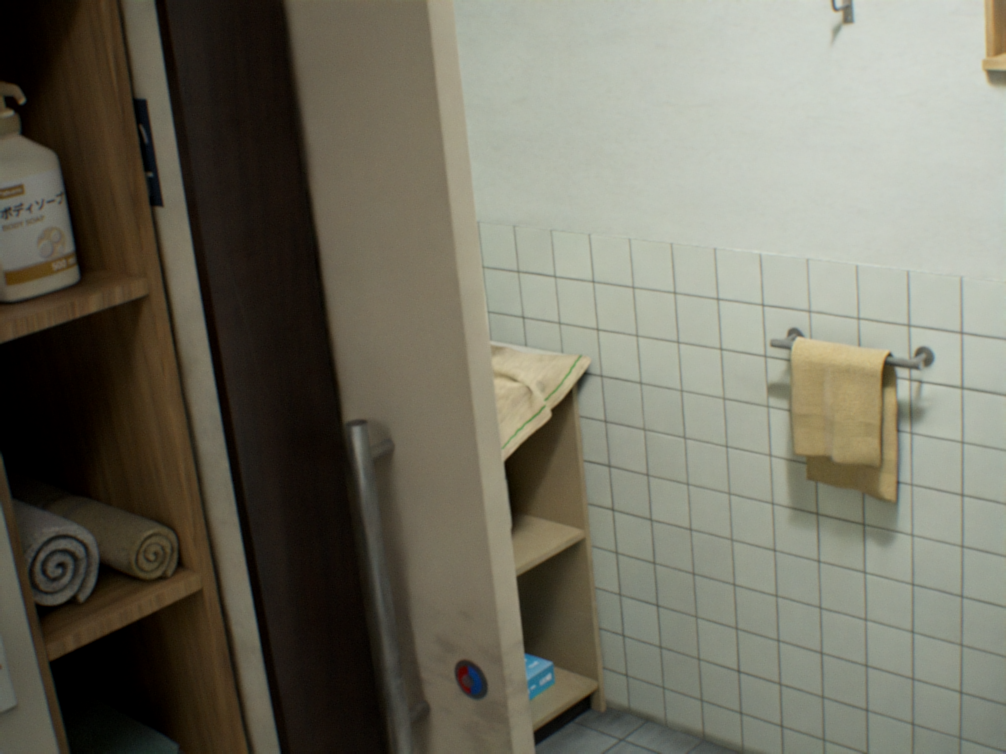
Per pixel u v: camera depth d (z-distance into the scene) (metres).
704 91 2.877
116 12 1.512
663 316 3.095
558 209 3.204
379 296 1.630
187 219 1.564
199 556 1.686
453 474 1.638
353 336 1.678
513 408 3.093
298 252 1.635
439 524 1.678
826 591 3.028
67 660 1.977
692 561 3.240
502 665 1.680
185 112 1.506
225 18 1.523
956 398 2.707
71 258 1.576
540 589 3.541
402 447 1.680
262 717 1.759
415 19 1.476
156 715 1.860
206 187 1.537
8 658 1.480
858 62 2.646
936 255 2.659
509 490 3.510
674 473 3.200
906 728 2.995
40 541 1.594
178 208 1.569
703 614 3.264
